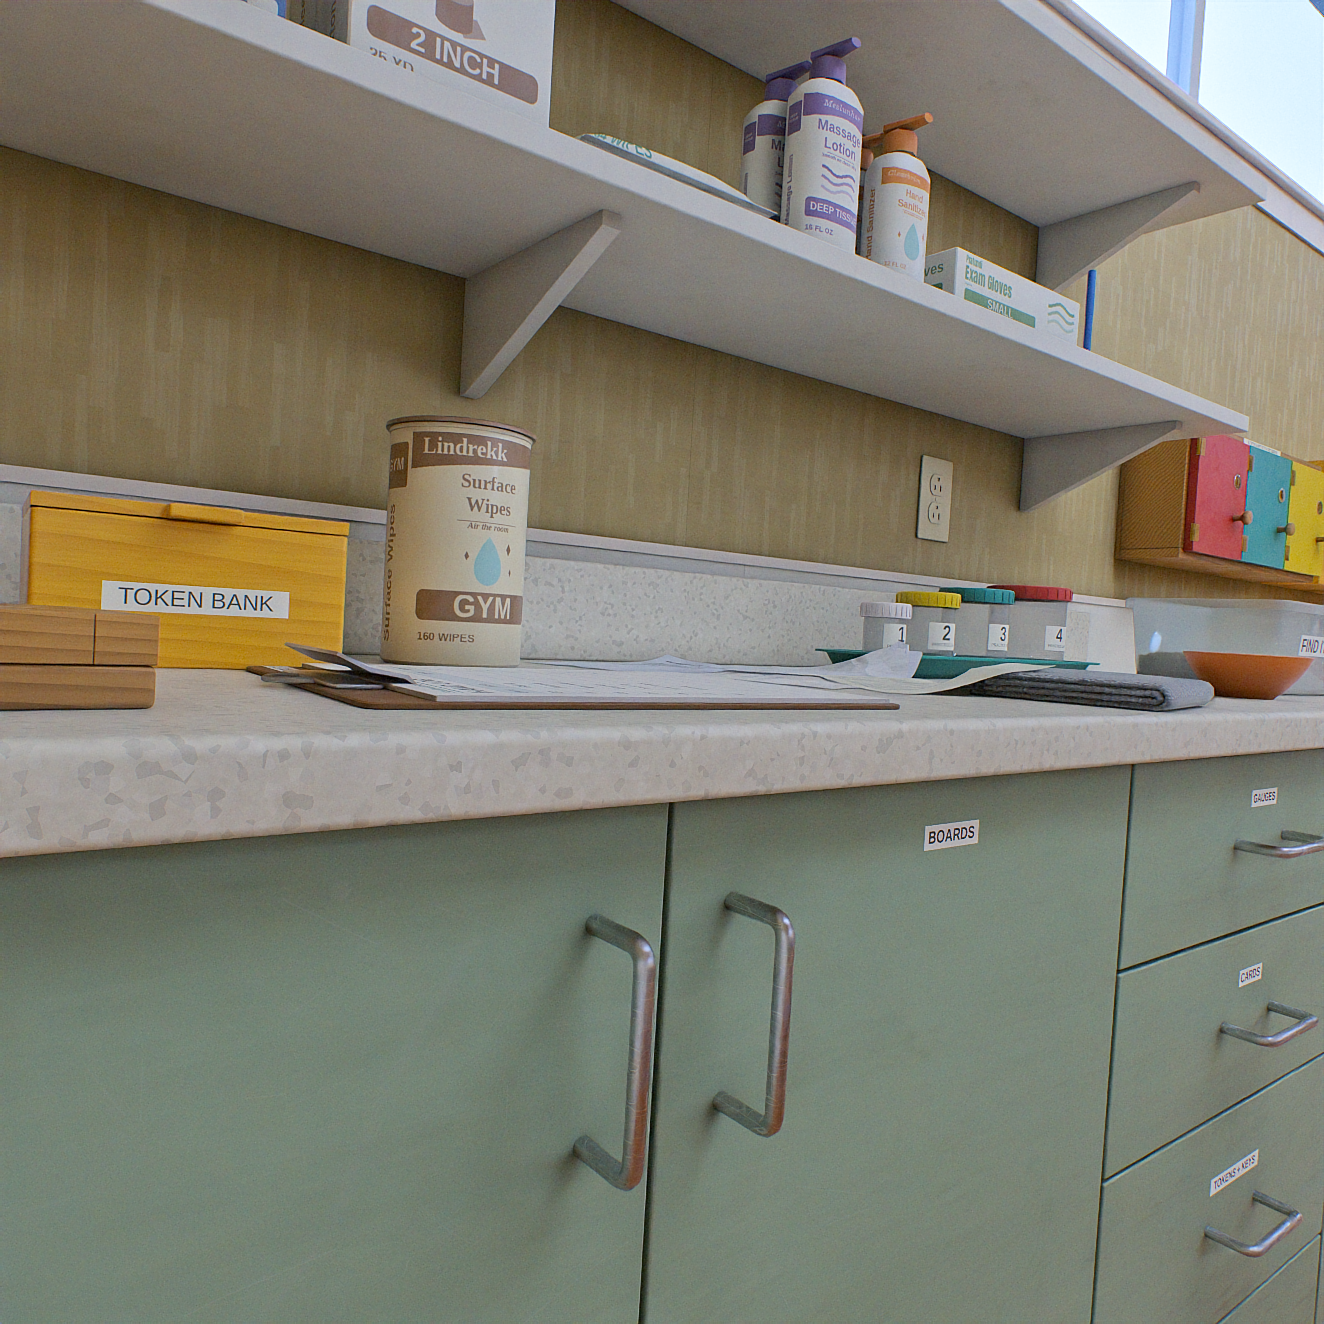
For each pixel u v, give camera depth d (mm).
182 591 574
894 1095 559
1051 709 664
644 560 1092
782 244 832
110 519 552
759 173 940
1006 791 609
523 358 994
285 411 856
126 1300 319
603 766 388
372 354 899
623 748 394
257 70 597
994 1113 623
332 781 322
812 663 1215
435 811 345
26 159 731
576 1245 428
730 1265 487
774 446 1212
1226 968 823
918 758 510
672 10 1037
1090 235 1457
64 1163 306
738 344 1114
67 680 343
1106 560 1710
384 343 905
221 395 823
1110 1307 734
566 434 1030
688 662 1043
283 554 604
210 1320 336
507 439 755
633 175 735
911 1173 573
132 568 559
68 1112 306
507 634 770
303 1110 351
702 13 1039
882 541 1347
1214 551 1680
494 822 391
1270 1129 903
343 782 325
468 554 743
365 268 890
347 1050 360
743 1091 485
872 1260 556
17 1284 300
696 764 418
